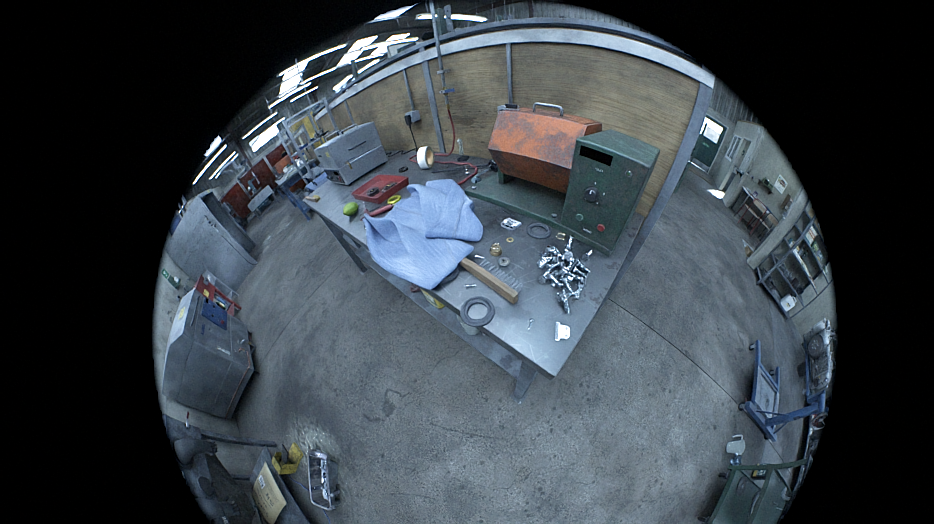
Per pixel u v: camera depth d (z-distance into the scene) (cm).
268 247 240.9
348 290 166.2
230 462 71.5
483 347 113.5
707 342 127.0
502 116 37.4
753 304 138.8
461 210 56.0
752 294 144.7
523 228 54.7
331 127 108.7
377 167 90.5
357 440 114.2
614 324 138.8
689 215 203.5
